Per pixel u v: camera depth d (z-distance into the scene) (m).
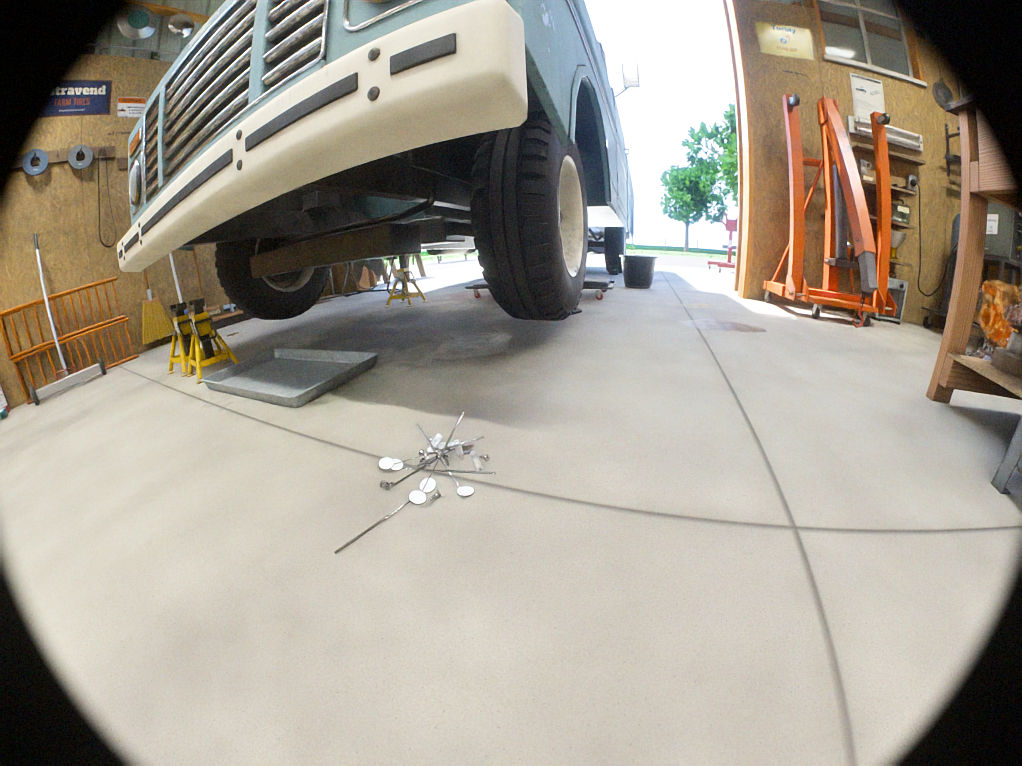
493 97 0.337
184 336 1.200
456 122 0.395
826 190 1.553
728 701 0.196
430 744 0.190
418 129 0.409
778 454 0.524
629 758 0.171
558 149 0.847
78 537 0.307
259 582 0.329
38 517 0.307
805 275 2.022
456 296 2.560
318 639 0.274
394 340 1.400
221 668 0.216
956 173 1.112
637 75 1.539
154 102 0.662
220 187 0.526
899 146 1.306
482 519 0.453
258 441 0.652
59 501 0.368
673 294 2.381
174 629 0.238
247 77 0.502
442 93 0.336
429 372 1.010
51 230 0.999
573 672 0.251
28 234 0.845
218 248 1.354
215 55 0.511
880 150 1.185
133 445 0.612
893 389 0.712
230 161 0.486
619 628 0.289
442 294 2.736
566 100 0.588
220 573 0.329
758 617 0.266
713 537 0.382
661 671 0.239
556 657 0.267
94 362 1.473
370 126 0.390
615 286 2.818
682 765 0.156
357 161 0.494
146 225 0.723
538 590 0.342
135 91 1.203
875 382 0.770
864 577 0.262
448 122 0.394
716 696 0.204
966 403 0.563
